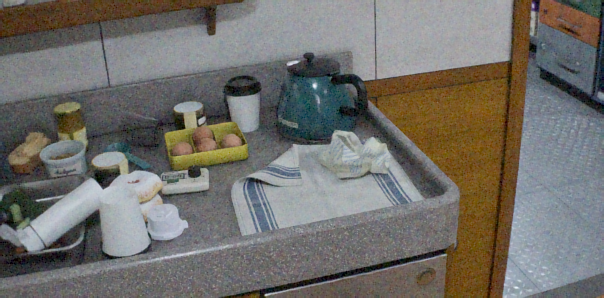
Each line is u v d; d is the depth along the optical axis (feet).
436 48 5.411
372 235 3.546
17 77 4.612
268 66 5.040
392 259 3.652
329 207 3.792
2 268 3.269
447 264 3.847
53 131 4.795
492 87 5.713
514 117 5.868
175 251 3.307
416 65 5.427
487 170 6.070
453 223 3.692
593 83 11.822
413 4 5.198
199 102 4.843
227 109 5.095
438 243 3.695
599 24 11.324
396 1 5.150
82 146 4.385
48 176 4.265
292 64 4.651
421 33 5.320
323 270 3.556
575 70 12.272
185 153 4.287
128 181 3.804
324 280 3.620
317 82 4.461
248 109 4.715
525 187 9.714
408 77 5.453
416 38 5.326
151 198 3.730
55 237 3.374
